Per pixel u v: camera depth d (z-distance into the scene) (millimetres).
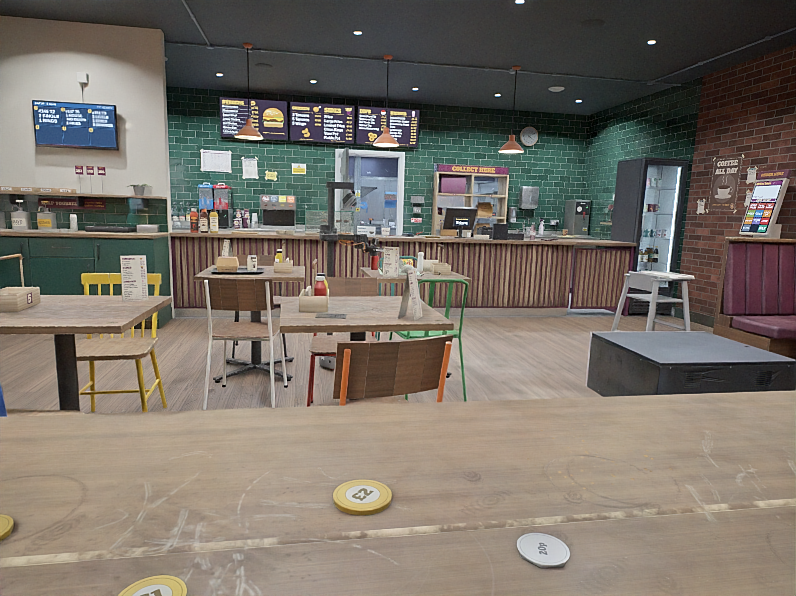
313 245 5822
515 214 8720
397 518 240
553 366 4281
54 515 234
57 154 5200
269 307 3048
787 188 5131
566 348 4888
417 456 302
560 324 5988
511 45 5328
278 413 359
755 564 215
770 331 3874
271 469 281
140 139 5306
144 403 2701
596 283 6491
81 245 4845
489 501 256
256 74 6787
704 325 6180
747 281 4280
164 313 5345
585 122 8765
